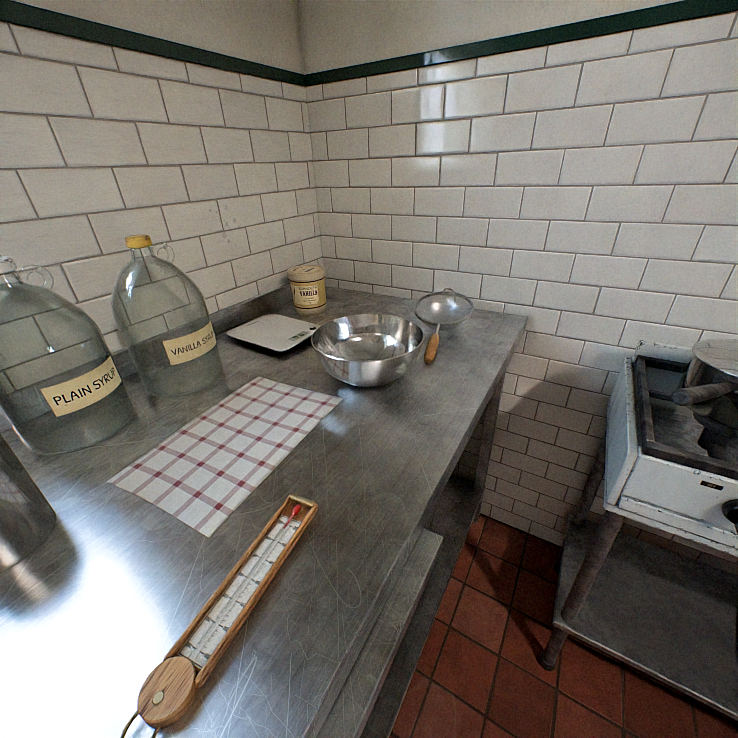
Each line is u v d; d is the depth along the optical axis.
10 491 0.420
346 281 1.328
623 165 0.799
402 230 1.127
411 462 0.549
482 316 1.043
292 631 0.357
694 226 0.785
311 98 1.087
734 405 0.612
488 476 1.400
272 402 0.700
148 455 0.583
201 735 0.295
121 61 0.687
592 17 0.727
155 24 0.723
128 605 0.385
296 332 0.948
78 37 0.627
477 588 1.254
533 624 1.153
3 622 0.376
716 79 0.682
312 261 1.291
